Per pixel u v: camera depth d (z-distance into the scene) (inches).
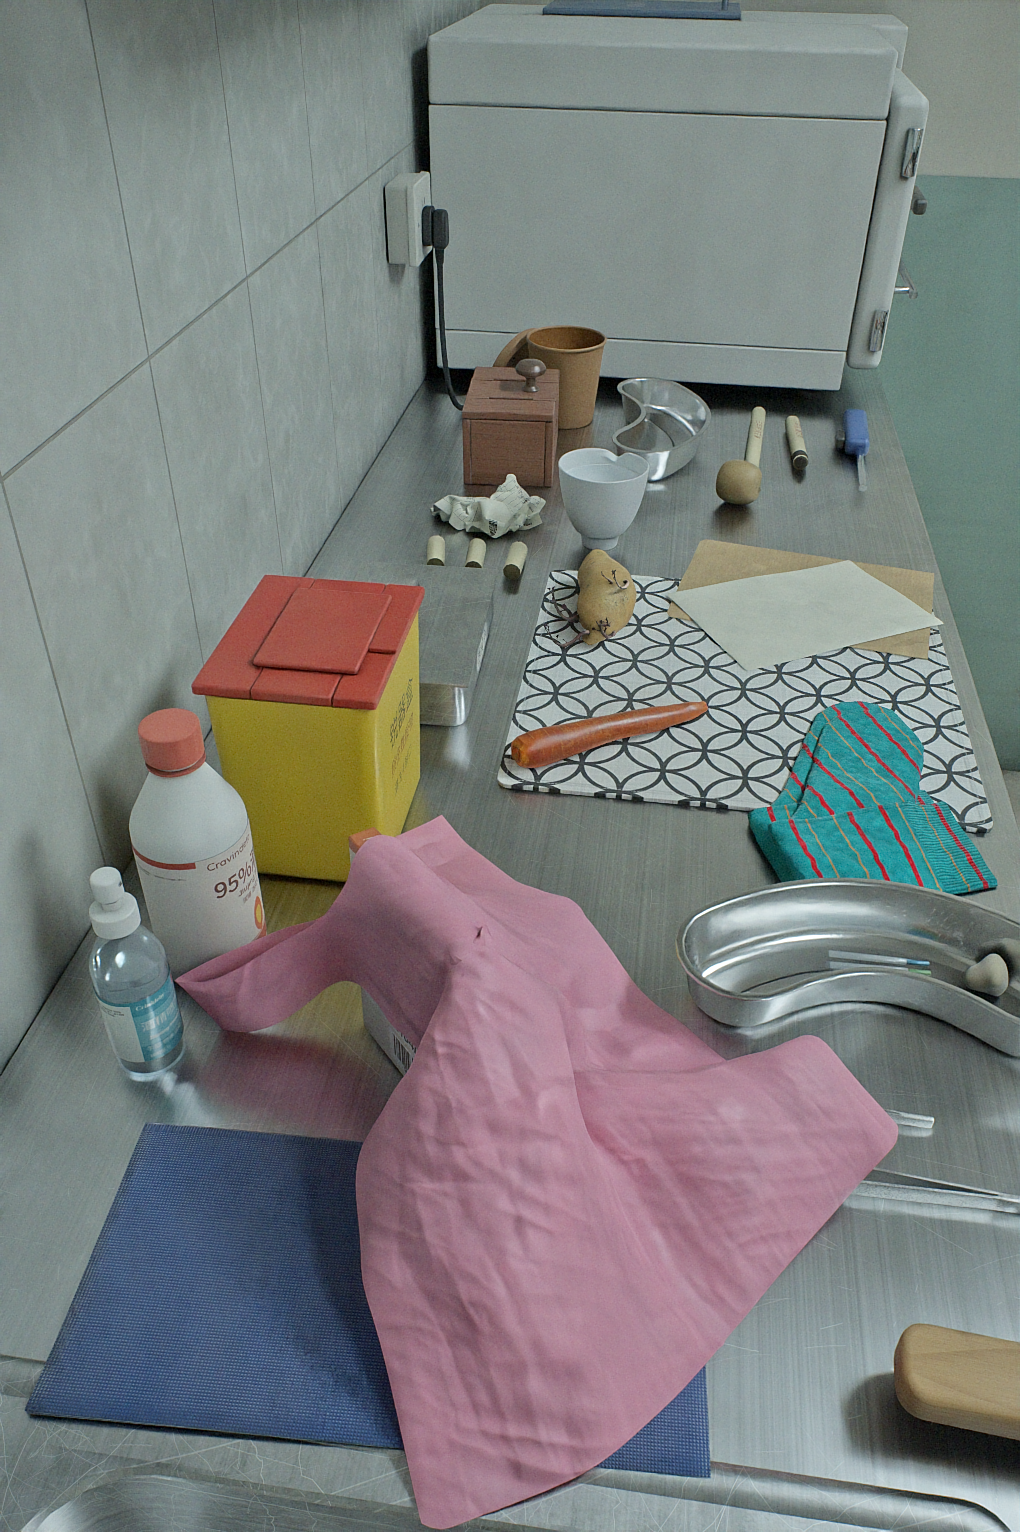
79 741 28.78
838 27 59.07
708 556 46.94
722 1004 26.94
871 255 56.52
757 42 53.03
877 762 35.18
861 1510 19.38
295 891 31.24
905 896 29.29
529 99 54.43
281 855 31.03
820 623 42.40
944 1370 20.05
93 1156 24.71
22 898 26.78
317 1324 21.78
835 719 36.96
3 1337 21.64
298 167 40.63
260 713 28.14
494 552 47.10
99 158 27.15
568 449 55.72
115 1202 23.71
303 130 40.79
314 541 46.50
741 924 29.21
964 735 37.09
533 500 49.29
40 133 24.64
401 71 53.03
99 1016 27.74
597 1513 19.35
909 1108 25.95
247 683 27.87
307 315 43.07
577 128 54.87
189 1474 19.77
